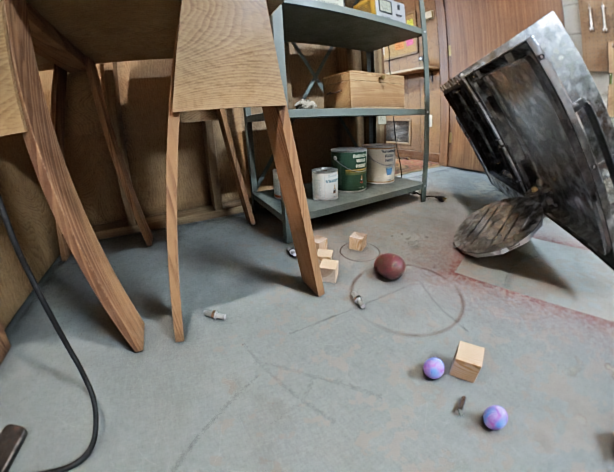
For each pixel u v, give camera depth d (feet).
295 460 0.798
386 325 1.577
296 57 4.327
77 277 2.233
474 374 1.004
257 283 2.204
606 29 2.603
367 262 2.406
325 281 2.154
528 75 1.516
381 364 1.273
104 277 1.327
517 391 0.875
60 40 1.644
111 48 2.311
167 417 0.986
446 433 0.799
